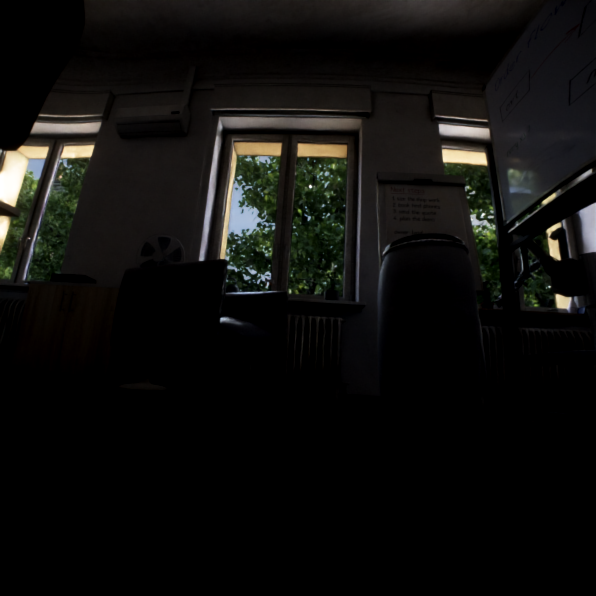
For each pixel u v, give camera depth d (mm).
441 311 1537
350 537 464
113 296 2586
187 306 1536
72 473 618
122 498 531
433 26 3057
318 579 360
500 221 1413
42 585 367
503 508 594
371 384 2754
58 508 489
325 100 3323
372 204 3139
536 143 1157
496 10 2985
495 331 2680
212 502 564
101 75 3682
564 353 976
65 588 356
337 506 586
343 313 2905
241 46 3415
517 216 1279
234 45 3404
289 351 2807
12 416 1086
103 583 351
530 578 432
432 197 2550
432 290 1567
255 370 2685
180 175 3315
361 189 3182
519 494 673
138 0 3047
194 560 379
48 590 359
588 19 1088
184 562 374
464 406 1463
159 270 1682
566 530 573
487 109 1514
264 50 3440
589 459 1092
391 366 1608
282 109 3327
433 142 3271
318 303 2832
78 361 2476
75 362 2475
